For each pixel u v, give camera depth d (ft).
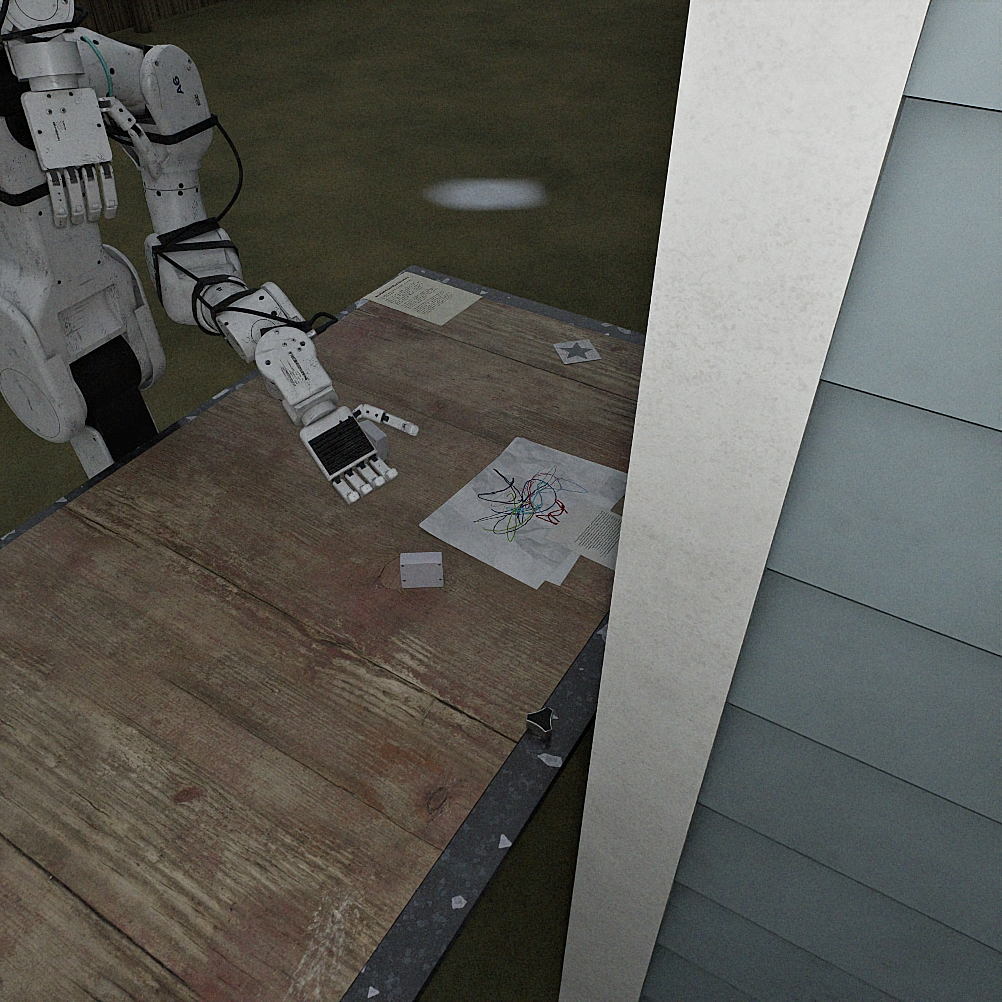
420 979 2.805
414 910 2.969
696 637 2.306
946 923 2.475
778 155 1.505
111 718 3.528
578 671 3.723
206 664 3.733
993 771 2.083
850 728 2.238
